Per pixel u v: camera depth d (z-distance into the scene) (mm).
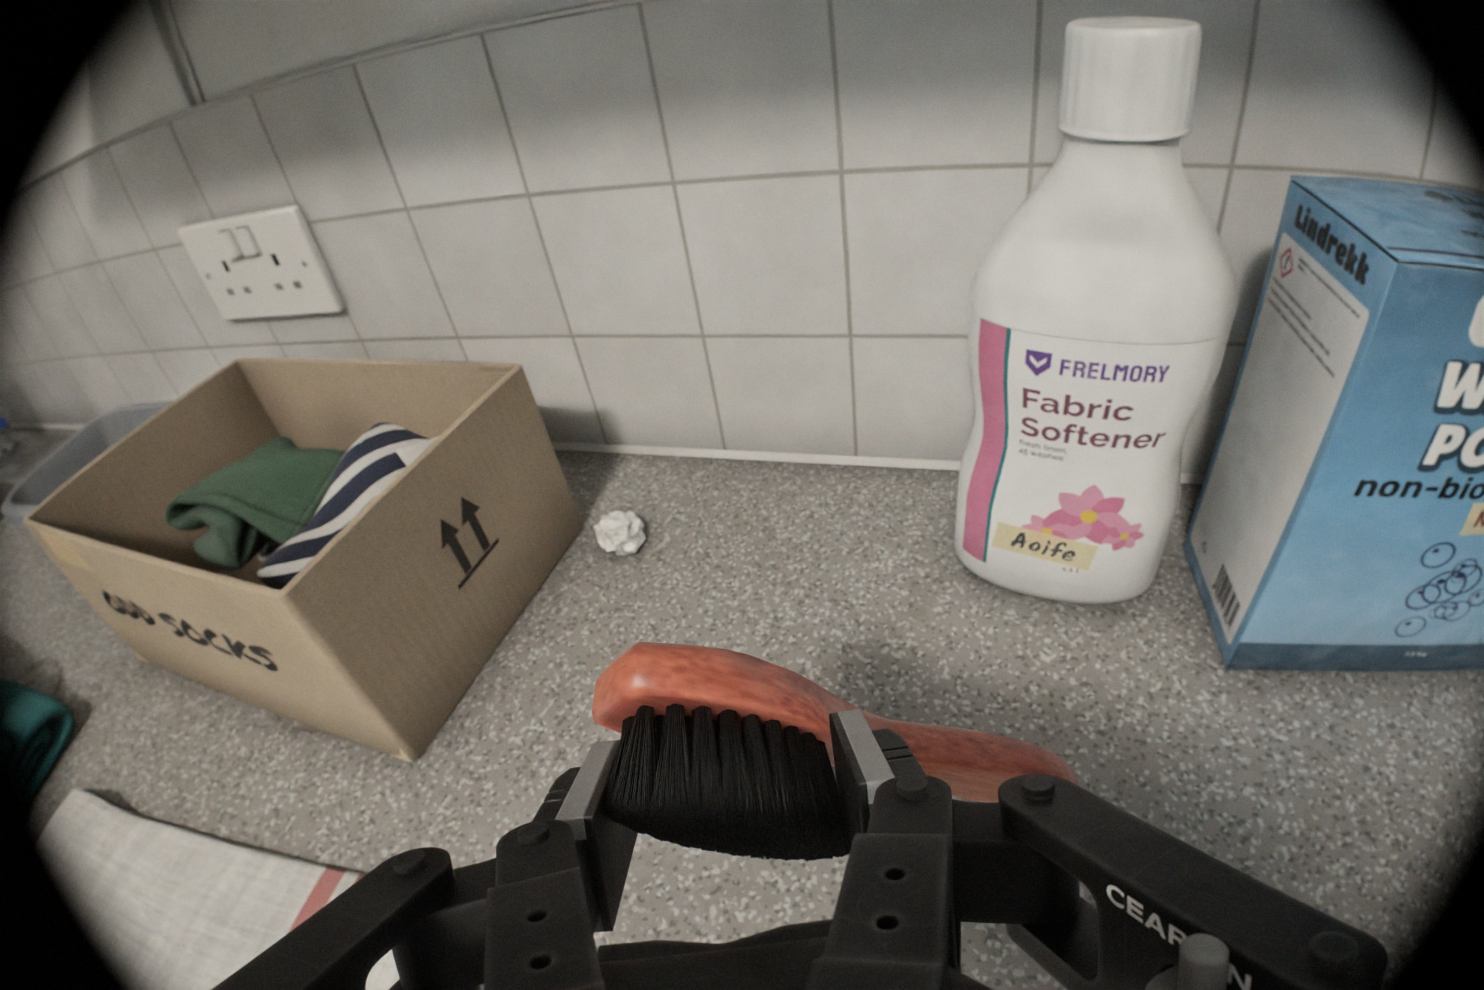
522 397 406
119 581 339
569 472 540
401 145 428
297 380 476
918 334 426
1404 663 307
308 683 326
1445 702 292
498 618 405
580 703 369
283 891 295
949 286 402
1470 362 210
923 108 344
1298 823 267
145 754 370
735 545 450
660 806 125
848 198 384
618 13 349
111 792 350
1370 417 233
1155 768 299
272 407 508
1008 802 101
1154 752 305
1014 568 375
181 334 602
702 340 468
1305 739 295
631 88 373
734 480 504
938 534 434
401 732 338
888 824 100
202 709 394
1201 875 76
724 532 462
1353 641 304
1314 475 255
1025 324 291
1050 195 267
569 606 427
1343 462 247
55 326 652
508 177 426
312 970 76
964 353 426
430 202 451
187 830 325
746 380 480
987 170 356
